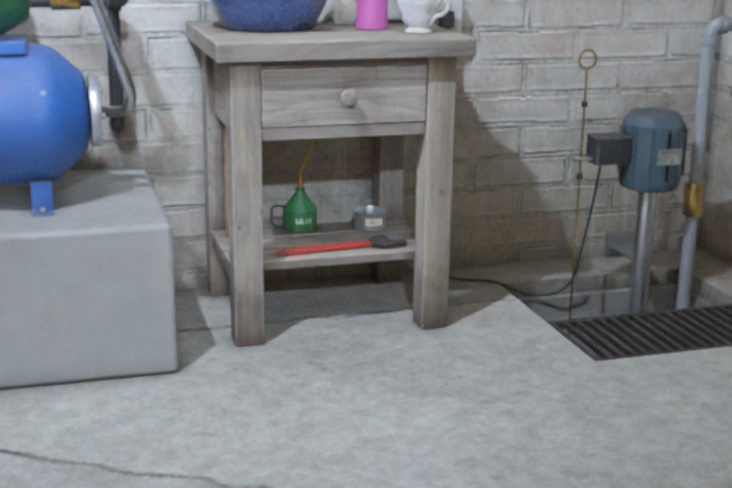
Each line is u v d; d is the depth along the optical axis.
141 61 2.496
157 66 2.509
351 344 2.351
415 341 2.372
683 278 2.742
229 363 2.245
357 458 1.871
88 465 1.832
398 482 1.796
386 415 2.029
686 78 2.897
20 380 2.103
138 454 1.872
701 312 2.575
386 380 2.178
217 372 2.202
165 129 2.553
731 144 2.882
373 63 2.244
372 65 2.256
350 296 2.635
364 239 2.516
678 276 2.880
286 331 2.417
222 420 1.999
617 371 2.234
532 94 2.787
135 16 2.462
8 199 2.256
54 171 2.153
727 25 2.567
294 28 2.300
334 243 2.491
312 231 2.565
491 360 2.280
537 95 2.791
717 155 2.948
